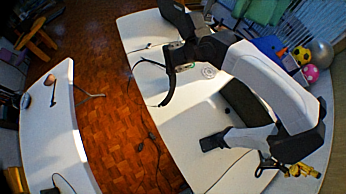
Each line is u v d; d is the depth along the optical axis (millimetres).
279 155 142
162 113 511
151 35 681
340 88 399
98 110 1131
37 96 400
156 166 1030
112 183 877
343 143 184
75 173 332
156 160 1053
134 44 636
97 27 1633
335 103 394
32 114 352
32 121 338
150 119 1196
